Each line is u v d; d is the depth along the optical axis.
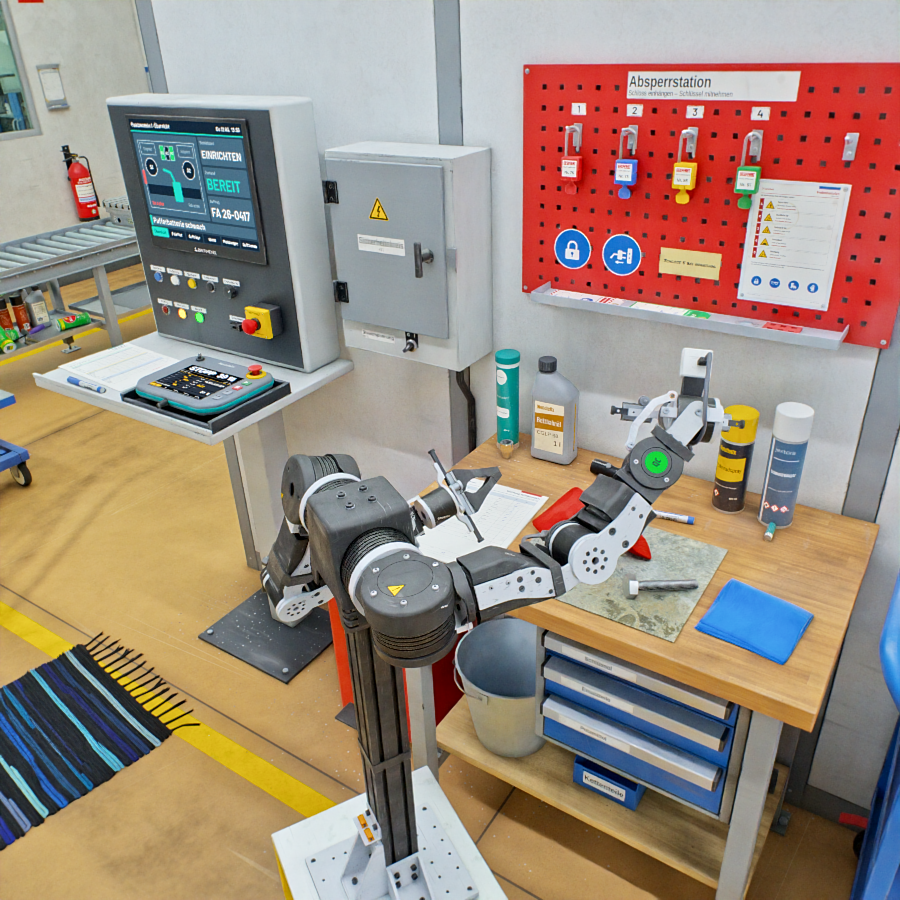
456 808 2.034
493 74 1.630
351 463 1.152
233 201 1.910
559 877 1.862
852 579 1.428
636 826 1.726
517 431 1.884
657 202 1.538
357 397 2.258
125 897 1.860
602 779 1.770
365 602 0.885
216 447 3.818
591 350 1.774
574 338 1.786
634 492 0.947
